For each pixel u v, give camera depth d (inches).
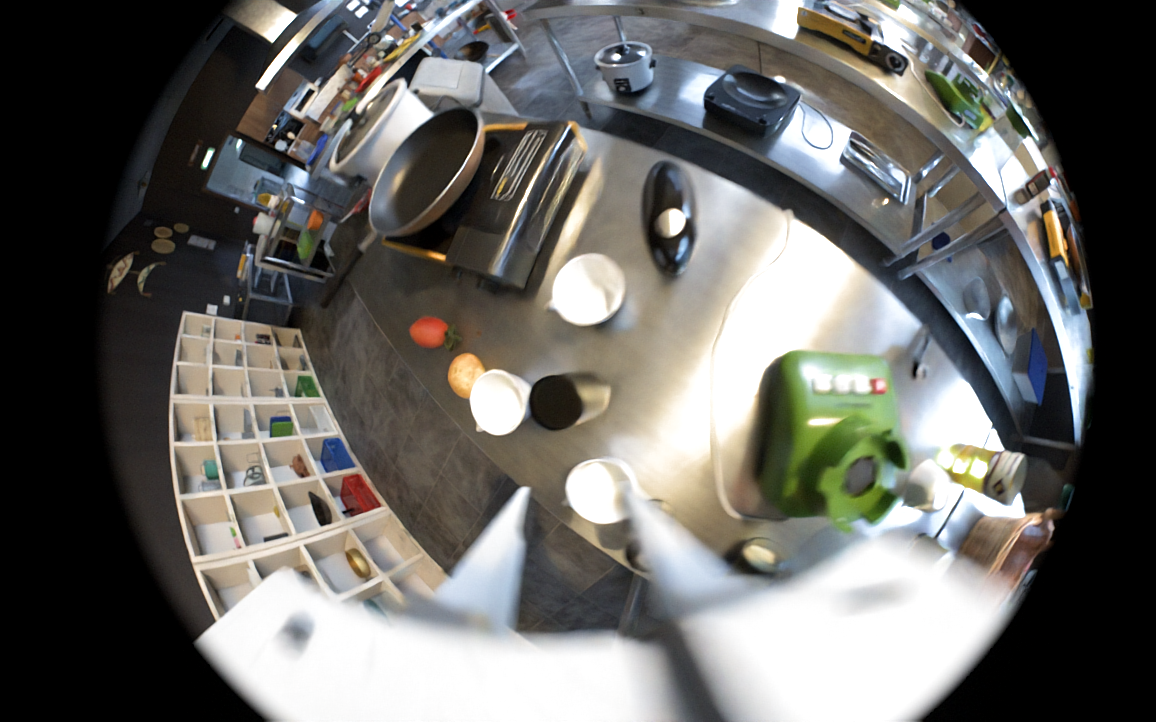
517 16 74.88
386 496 62.53
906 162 31.73
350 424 69.36
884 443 7.62
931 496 7.23
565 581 46.41
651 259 15.92
